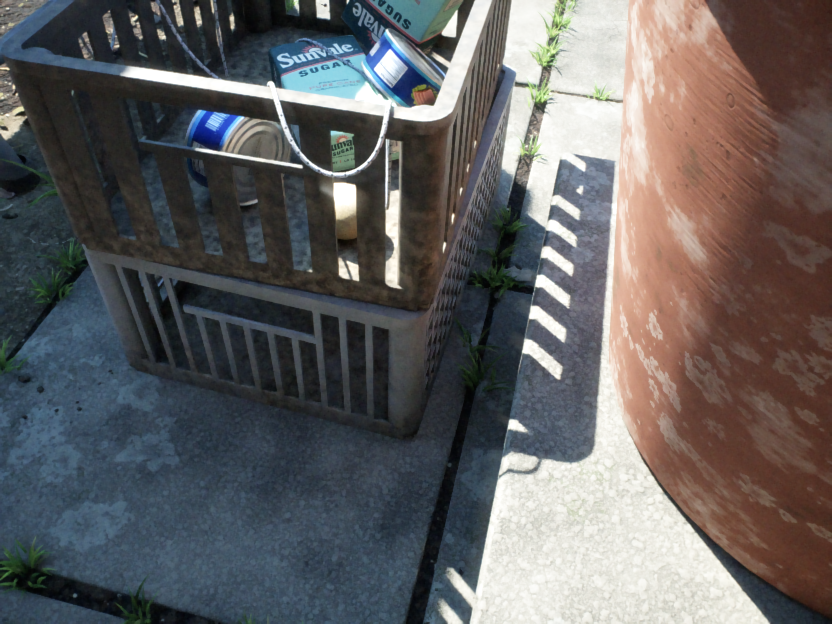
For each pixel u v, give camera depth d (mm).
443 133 453
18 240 857
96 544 609
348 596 586
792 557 384
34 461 660
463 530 626
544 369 529
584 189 671
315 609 578
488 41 616
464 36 510
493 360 752
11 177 897
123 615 577
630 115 363
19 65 476
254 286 580
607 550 438
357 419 681
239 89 456
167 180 525
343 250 598
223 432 686
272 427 691
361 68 713
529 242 877
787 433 322
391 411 658
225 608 577
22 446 670
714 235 300
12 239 858
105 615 572
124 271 623
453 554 611
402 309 566
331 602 582
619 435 493
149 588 586
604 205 657
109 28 1199
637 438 472
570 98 1096
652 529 447
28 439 676
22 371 728
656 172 333
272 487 649
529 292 827
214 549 609
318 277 561
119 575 592
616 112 1073
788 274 270
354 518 631
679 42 280
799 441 319
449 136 480
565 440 489
